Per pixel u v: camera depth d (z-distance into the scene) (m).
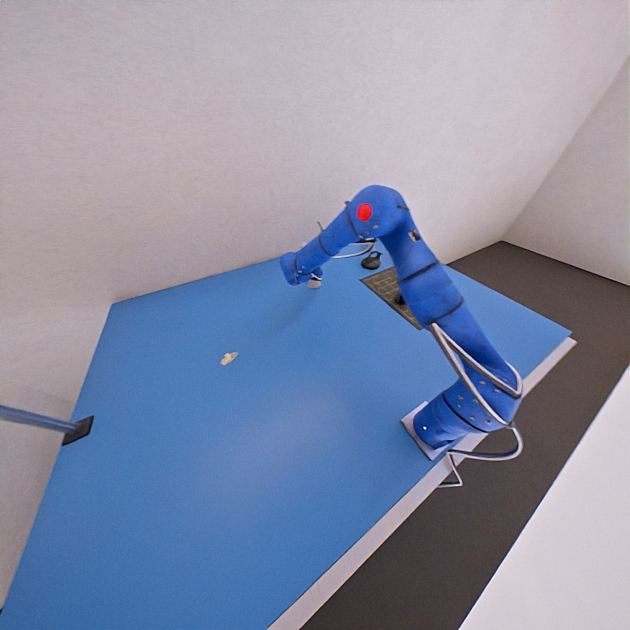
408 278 0.364
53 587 0.386
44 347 1.001
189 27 0.647
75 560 0.410
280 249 1.334
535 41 1.324
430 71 1.108
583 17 1.398
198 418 0.604
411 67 1.047
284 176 1.067
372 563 0.942
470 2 0.999
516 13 1.147
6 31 0.517
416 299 0.354
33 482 0.944
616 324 2.004
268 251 1.298
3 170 0.639
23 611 0.368
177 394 0.659
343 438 0.561
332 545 0.420
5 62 0.540
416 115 1.227
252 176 0.993
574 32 1.440
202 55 0.694
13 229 0.722
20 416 0.463
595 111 2.219
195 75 0.713
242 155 0.921
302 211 1.243
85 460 0.532
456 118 1.389
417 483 0.492
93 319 1.033
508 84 1.432
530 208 2.948
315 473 0.506
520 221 3.097
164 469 0.516
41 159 0.661
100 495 0.481
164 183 0.848
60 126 0.641
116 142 0.717
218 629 0.352
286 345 0.798
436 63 1.097
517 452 0.407
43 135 0.636
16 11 0.509
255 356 0.762
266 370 0.718
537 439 1.297
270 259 1.343
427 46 1.024
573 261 2.766
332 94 0.949
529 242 3.094
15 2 0.502
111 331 0.863
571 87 1.808
